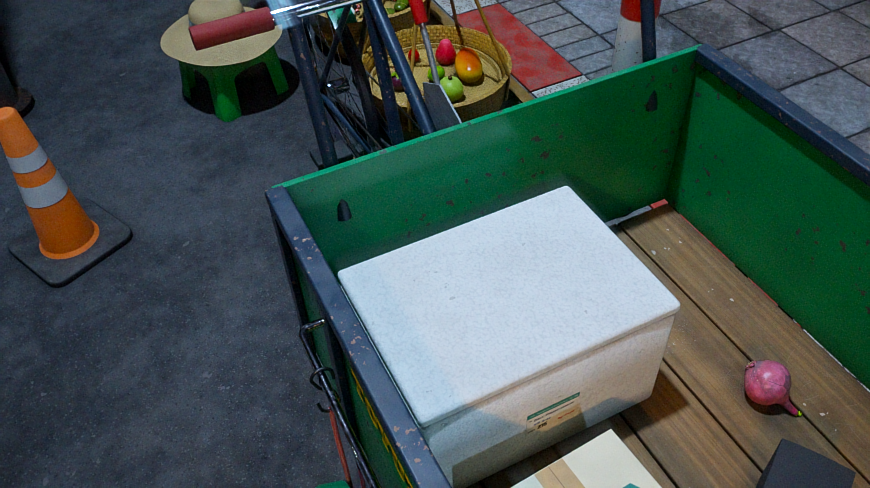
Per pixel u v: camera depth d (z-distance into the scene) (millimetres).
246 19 1021
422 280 1139
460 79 2440
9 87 2609
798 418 1221
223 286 2048
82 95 2720
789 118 1197
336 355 1042
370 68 2472
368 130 1988
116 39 2987
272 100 2650
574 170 1398
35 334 1955
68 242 2098
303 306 1257
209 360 1877
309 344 976
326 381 935
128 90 2730
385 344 1058
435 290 1124
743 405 1242
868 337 1214
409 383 1012
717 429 1214
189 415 1768
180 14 3108
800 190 1239
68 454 1707
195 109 2631
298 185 1127
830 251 1226
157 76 2787
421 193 1255
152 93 2710
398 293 1123
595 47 2816
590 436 1214
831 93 2563
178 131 2545
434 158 1218
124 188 2349
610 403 1198
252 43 2457
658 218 1556
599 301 1098
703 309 1386
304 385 1815
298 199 1144
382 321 1087
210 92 2700
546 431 1157
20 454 1712
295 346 1897
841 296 1237
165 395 1809
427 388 1005
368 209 1224
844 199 1163
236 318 1968
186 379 1840
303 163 2401
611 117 1349
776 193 1291
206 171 2391
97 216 2233
